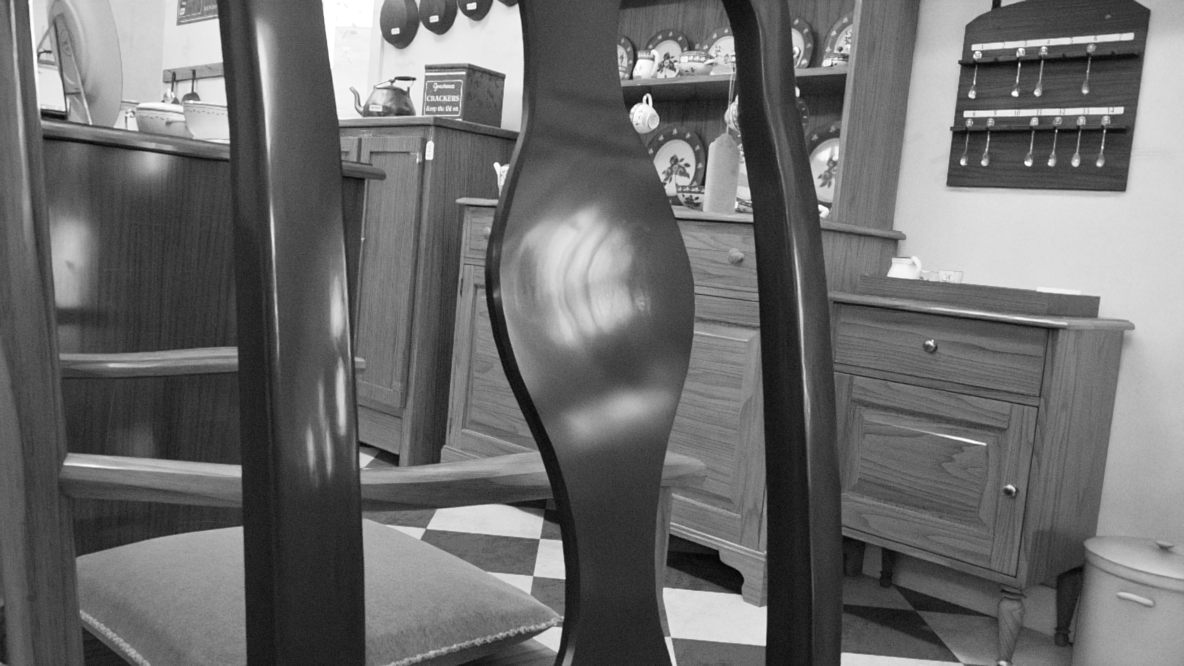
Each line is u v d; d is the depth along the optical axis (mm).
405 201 3289
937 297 2152
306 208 434
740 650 2070
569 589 540
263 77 430
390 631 792
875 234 2464
